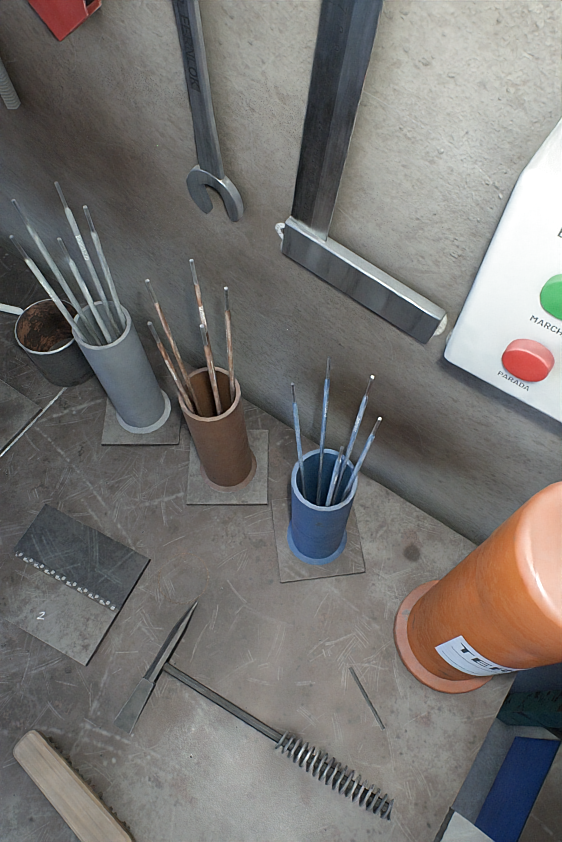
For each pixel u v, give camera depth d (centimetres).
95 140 55.9
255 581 71.5
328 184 40.7
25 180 72.0
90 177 61.9
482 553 41.4
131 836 58.8
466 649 48.9
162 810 62.2
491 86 30.2
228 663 67.8
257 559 72.6
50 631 68.9
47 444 79.4
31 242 87.4
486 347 35.5
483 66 29.7
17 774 63.8
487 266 30.8
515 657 42.6
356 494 75.8
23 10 47.8
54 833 61.6
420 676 65.7
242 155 45.2
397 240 42.3
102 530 74.5
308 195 42.7
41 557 72.4
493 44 28.7
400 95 33.6
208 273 62.6
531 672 104.3
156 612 70.3
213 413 69.2
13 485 77.1
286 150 42.1
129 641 69.0
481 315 33.7
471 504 67.7
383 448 70.1
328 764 61.6
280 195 46.1
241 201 48.3
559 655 37.1
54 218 75.6
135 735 65.1
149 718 65.7
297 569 71.4
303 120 39.1
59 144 60.5
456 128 33.1
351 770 63.3
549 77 28.4
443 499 71.1
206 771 63.6
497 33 28.2
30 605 70.1
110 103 50.2
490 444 55.7
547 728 129.0
